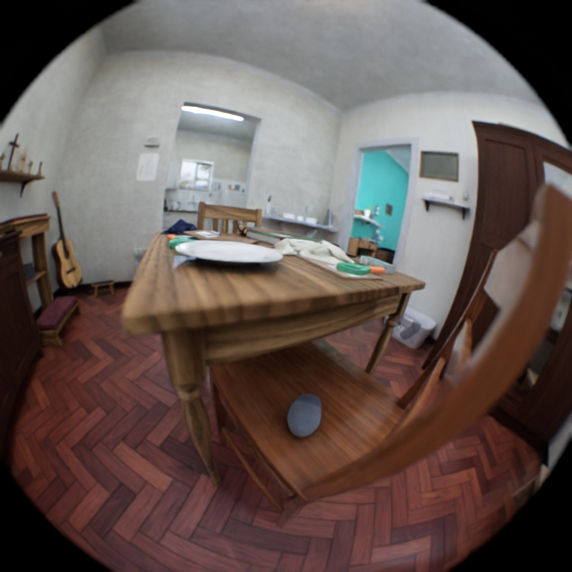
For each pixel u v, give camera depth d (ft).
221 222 13.665
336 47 2.594
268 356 1.757
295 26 1.836
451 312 3.323
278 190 7.389
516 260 0.238
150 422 1.955
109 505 0.582
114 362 2.699
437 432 0.241
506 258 0.355
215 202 14.300
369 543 0.675
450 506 0.721
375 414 1.200
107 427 1.551
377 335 5.495
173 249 1.168
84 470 0.779
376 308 1.444
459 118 2.732
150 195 5.075
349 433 1.045
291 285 0.805
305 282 0.880
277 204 7.629
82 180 3.416
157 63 2.507
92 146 3.079
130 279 5.722
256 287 0.717
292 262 1.279
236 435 2.175
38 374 1.430
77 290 4.555
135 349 3.219
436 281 5.046
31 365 1.433
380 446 0.409
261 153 6.370
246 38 2.459
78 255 4.268
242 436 1.115
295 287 0.788
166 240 1.503
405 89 3.615
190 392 0.748
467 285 2.961
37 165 1.398
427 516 0.759
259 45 2.883
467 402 0.203
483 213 2.378
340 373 1.648
